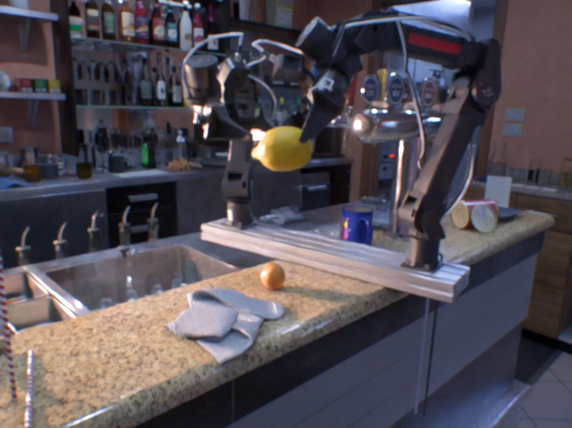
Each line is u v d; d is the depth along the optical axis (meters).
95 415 0.547
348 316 0.857
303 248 1.063
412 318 1.085
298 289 0.931
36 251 2.229
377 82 1.192
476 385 1.547
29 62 2.628
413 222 0.903
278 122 3.485
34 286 1.094
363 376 0.998
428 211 0.897
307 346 0.824
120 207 2.531
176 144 3.131
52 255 2.284
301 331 0.777
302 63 0.781
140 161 3.191
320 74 0.800
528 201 2.624
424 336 1.084
